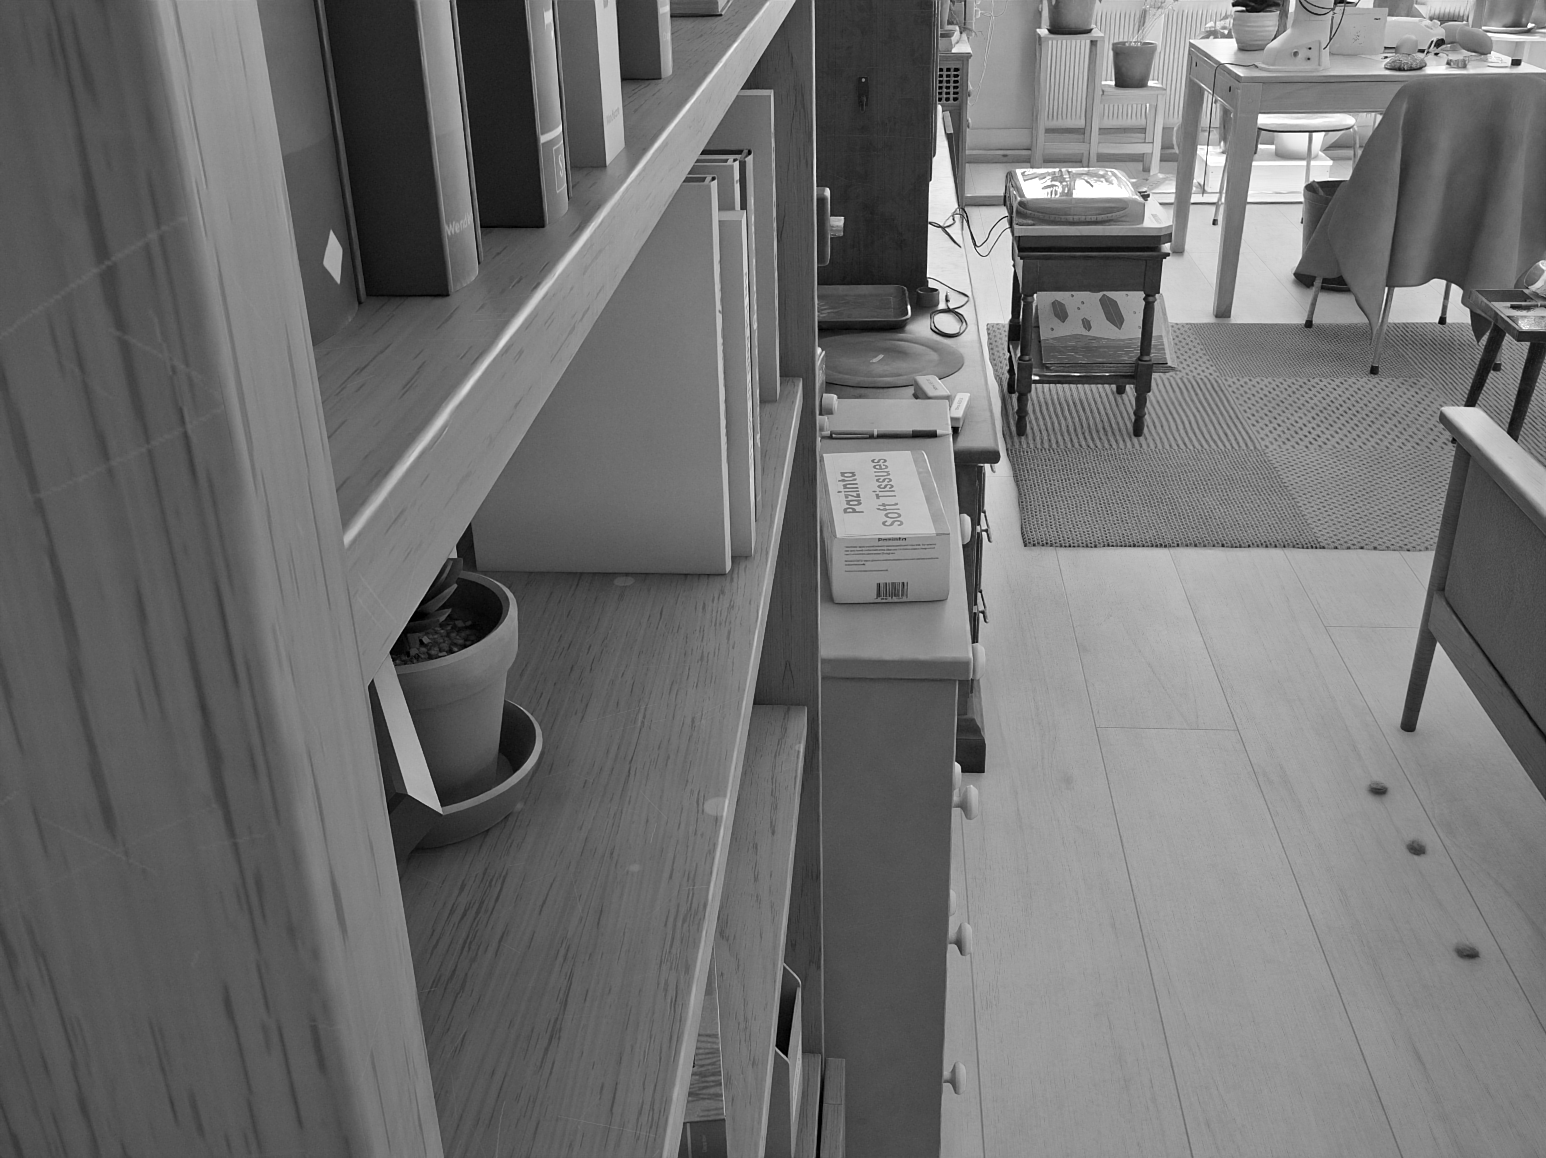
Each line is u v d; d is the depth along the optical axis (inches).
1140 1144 70.27
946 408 68.77
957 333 108.53
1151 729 102.80
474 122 11.70
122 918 5.48
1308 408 158.48
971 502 90.93
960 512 91.27
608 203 12.88
